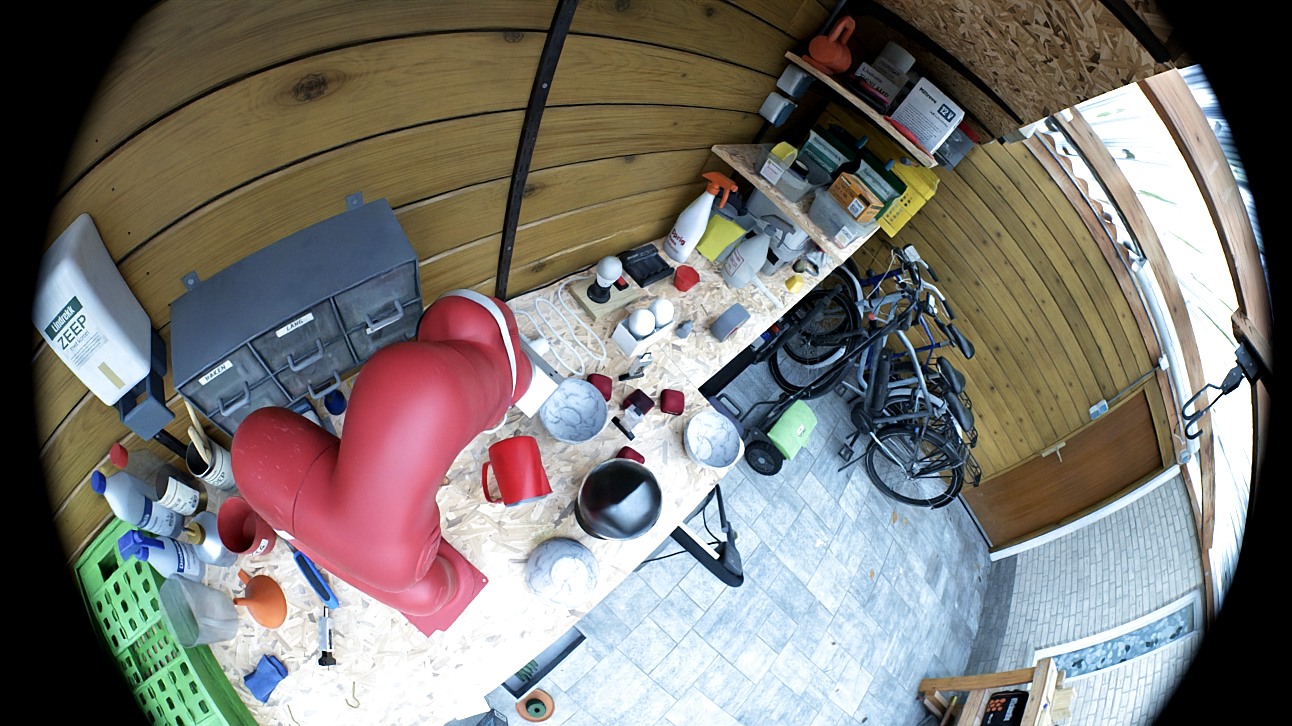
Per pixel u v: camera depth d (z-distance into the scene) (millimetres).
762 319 1171
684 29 515
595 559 608
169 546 204
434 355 192
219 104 141
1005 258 1769
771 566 1757
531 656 496
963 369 2290
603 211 870
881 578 1947
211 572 286
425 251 566
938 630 1858
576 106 548
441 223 546
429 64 314
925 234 2126
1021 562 2105
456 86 367
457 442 194
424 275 607
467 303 297
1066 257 1420
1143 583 675
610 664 1254
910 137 650
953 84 816
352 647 375
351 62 238
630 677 1245
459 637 469
